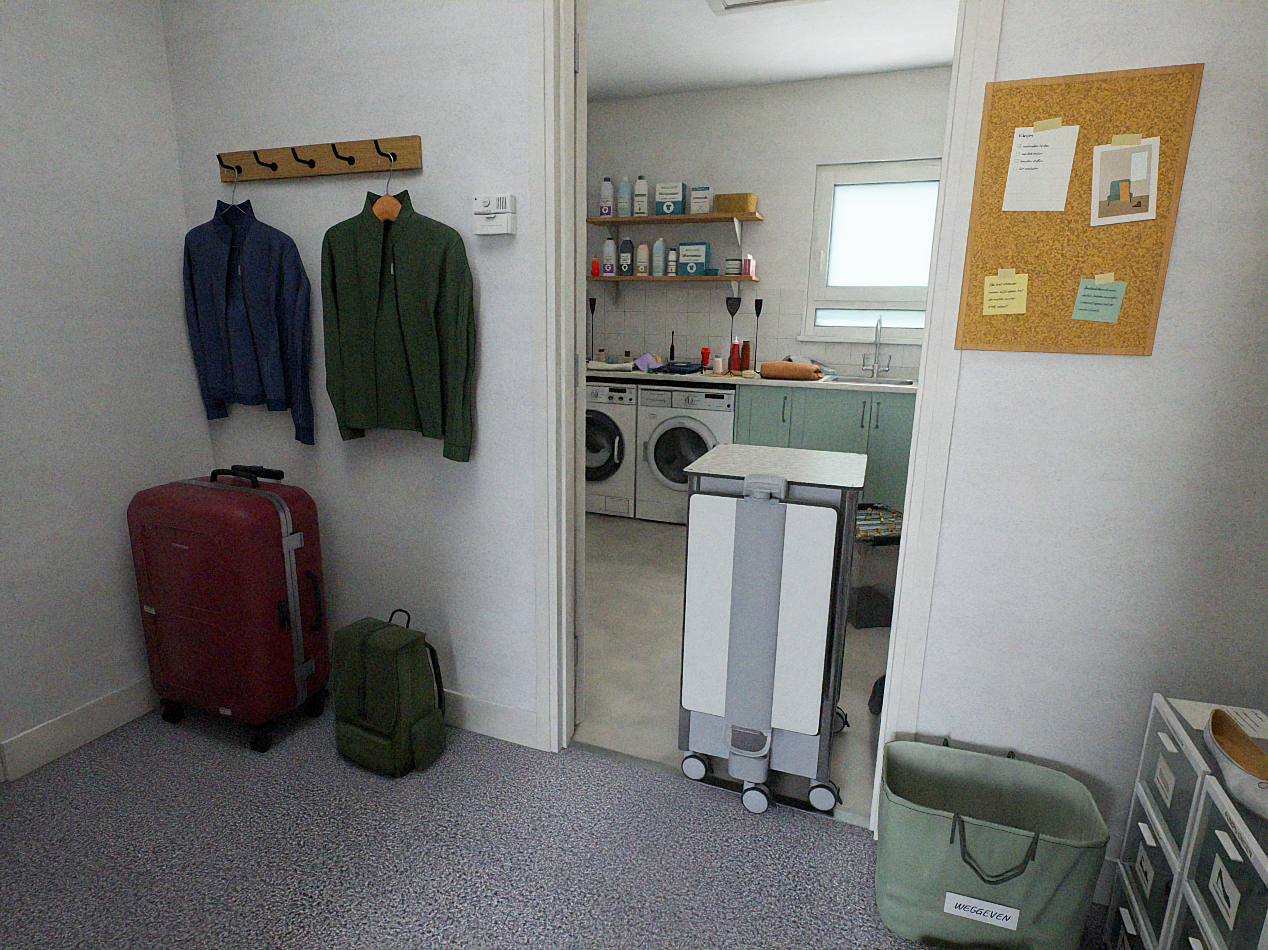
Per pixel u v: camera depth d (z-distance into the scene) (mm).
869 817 1804
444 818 1772
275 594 1952
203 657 1991
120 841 1675
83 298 1933
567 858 1649
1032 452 1431
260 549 1894
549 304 1765
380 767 1903
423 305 1858
